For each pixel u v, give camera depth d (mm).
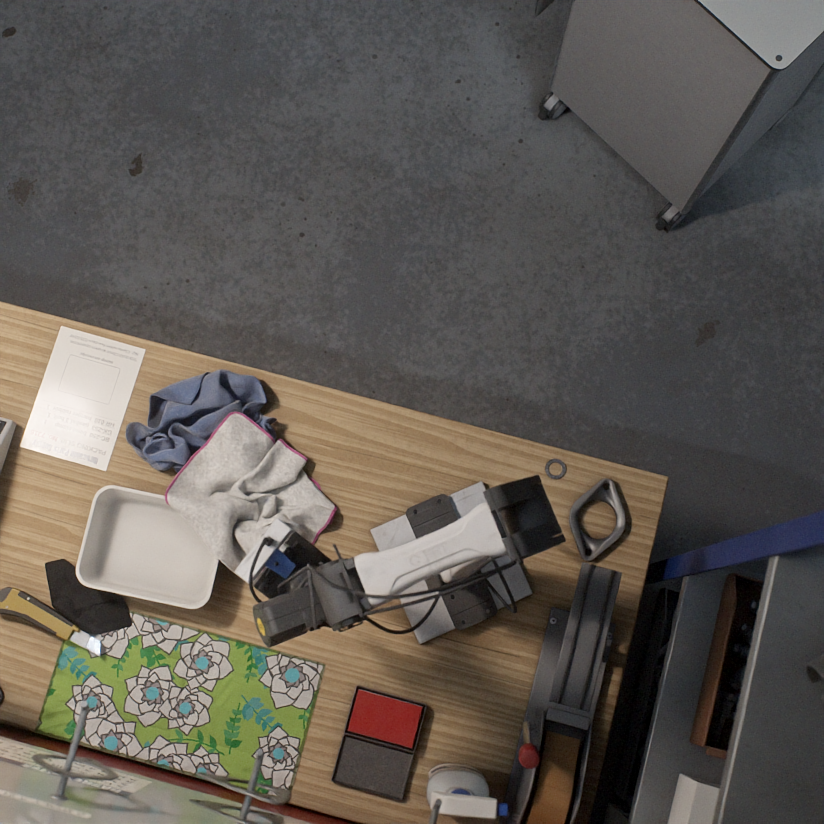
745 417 2919
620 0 2399
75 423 2003
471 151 3029
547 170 3021
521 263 2981
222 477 1952
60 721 1924
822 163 3024
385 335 2952
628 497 1984
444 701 1930
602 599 1869
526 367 2939
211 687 1933
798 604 1377
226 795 1855
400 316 2959
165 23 3085
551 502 1982
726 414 2920
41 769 1542
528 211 3003
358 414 2006
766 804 1341
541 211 3003
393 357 2943
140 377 2016
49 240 2991
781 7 2152
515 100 3051
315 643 1945
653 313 2961
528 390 2929
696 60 2349
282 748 1917
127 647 1943
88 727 1922
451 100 3051
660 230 2968
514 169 3021
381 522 1977
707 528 2875
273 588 1713
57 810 1334
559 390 2929
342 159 3025
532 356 2943
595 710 1917
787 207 3005
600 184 3015
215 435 1940
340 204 3006
